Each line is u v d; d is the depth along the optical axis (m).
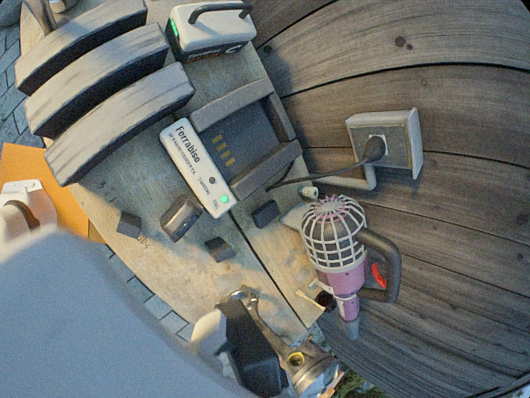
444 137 0.218
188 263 0.382
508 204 0.149
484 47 0.078
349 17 0.209
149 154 0.307
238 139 0.361
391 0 0.139
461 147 0.199
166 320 1.008
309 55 0.320
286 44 0.337
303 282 0.590
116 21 0.156
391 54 0.208
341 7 0.203
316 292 0.645
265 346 0.082
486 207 0.195
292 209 0.495
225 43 0.275
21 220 0.182
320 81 0.347
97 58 0.162
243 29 0.264
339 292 0.405
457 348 0.357
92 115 0.184
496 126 0.127
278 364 0.075
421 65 0.194
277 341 0.307
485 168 0.174
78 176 0.209
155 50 0.206
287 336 0.616
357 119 0.299
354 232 0.328
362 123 0.294
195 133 0.289
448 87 0.167
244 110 0.356
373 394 2.384
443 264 0.330
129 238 0.310
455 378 0.391
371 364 1.302
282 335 0.598
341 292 0.403
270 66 0.412
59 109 0.152
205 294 0.414
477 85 0.124
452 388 0.423
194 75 0.316
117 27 0.170
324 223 0.346
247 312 0.114
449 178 0.245
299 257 0.556
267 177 0.363
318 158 0.500
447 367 0.430
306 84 0.377
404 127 0.237
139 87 0.211
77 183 0.242
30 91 0.124
